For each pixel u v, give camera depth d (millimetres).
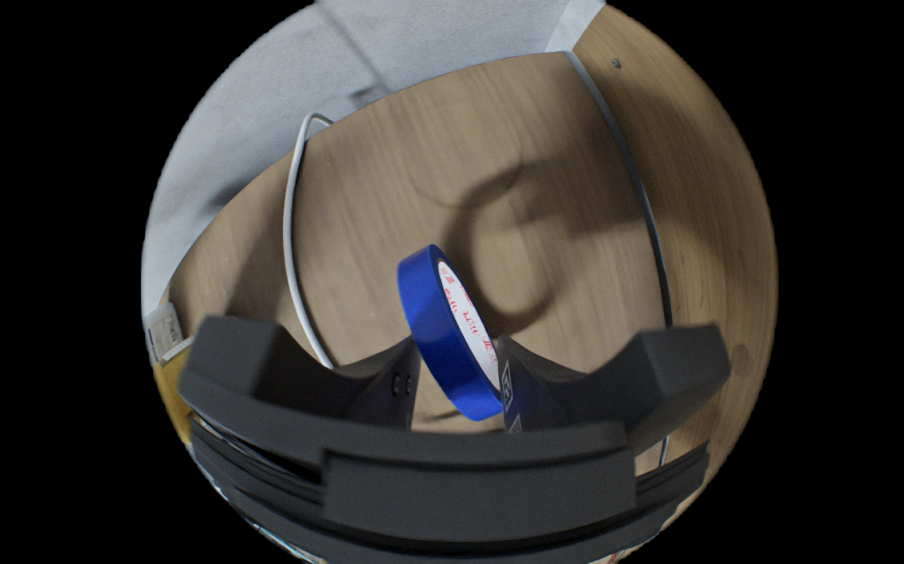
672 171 144
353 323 224
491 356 196
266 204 206
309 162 199
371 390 68
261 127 195
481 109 188
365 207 206
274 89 150
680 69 66
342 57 161
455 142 194
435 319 123
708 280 143
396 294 218
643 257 206
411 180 201
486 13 153
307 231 210
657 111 124
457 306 206
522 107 187
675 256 182
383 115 191
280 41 89
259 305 224
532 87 182
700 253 145
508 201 202
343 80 200
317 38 116
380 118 191
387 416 83
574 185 197
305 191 204
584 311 216
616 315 216
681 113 100
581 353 223
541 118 188
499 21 170
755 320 86
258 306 225
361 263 214
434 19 150
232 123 151
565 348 222
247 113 155
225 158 196
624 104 157
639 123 153
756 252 77
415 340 124
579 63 205
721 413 126
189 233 272
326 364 224
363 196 204
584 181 196
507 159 196
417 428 242
